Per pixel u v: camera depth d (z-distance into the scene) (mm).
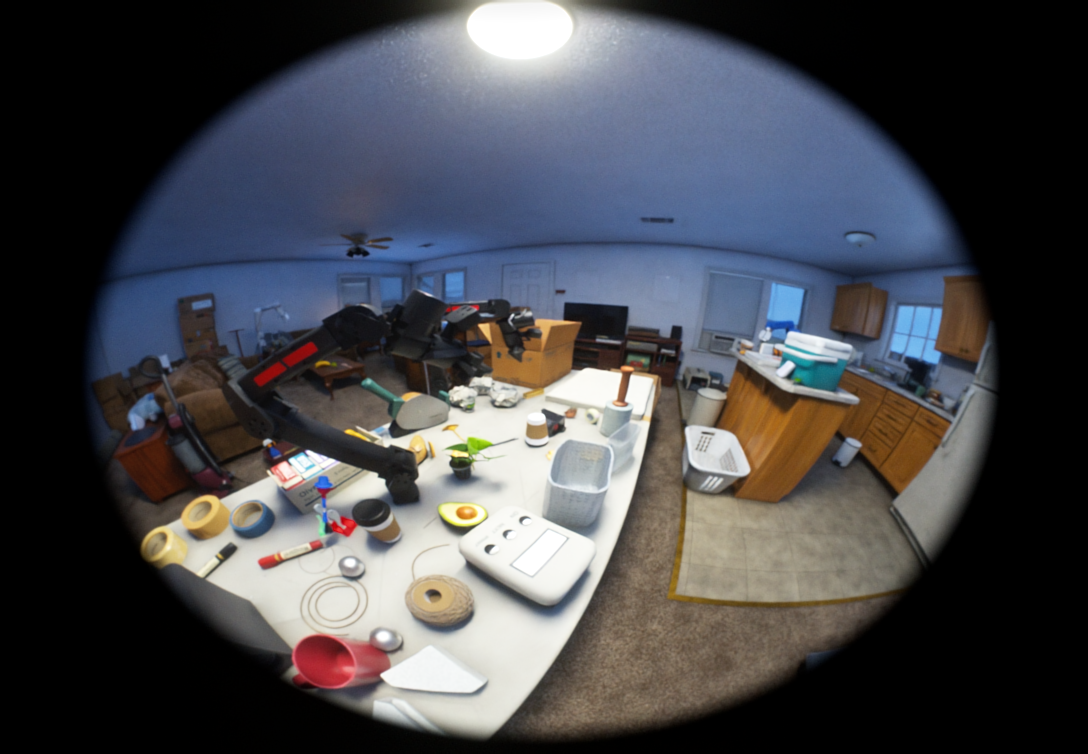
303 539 243
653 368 3106
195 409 648
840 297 1788
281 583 137
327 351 260
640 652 314
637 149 853
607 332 3497
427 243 3295
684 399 2673
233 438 932
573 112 582
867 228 635
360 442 352
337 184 1016
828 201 646
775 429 950
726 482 1068
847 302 1662
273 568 156
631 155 931
